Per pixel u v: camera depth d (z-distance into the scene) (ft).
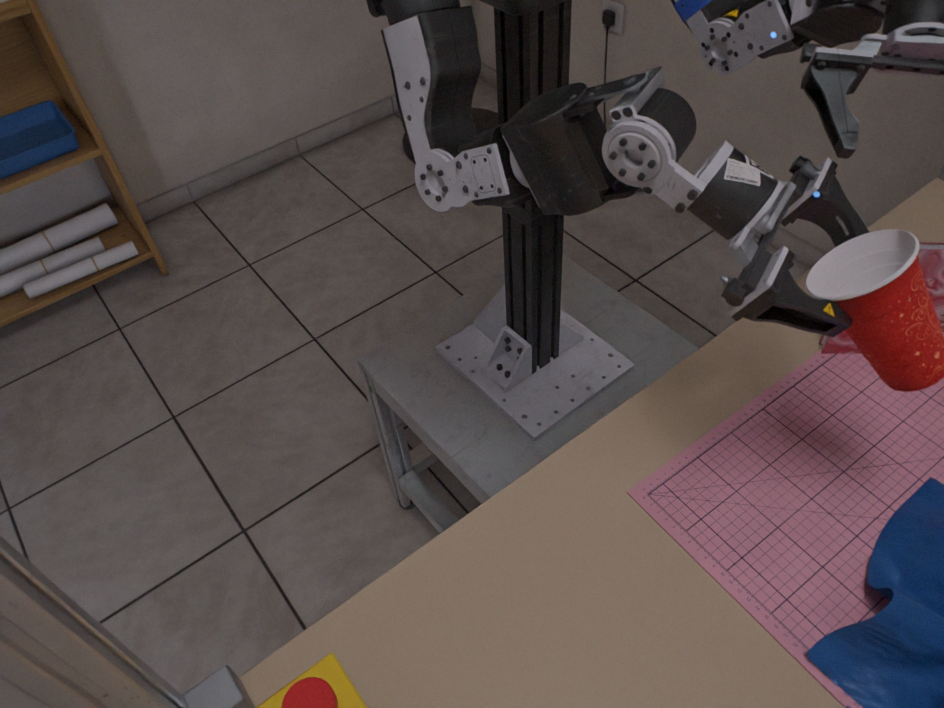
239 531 5.111
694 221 7.114
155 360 6.282
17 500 5.393
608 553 2.223
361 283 6.793
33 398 6.070
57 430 5.823
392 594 2.176
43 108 6.250
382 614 2.137
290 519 5.151
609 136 1.747
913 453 2.384
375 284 6.772
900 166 5.434
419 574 2.214
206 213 7.691
